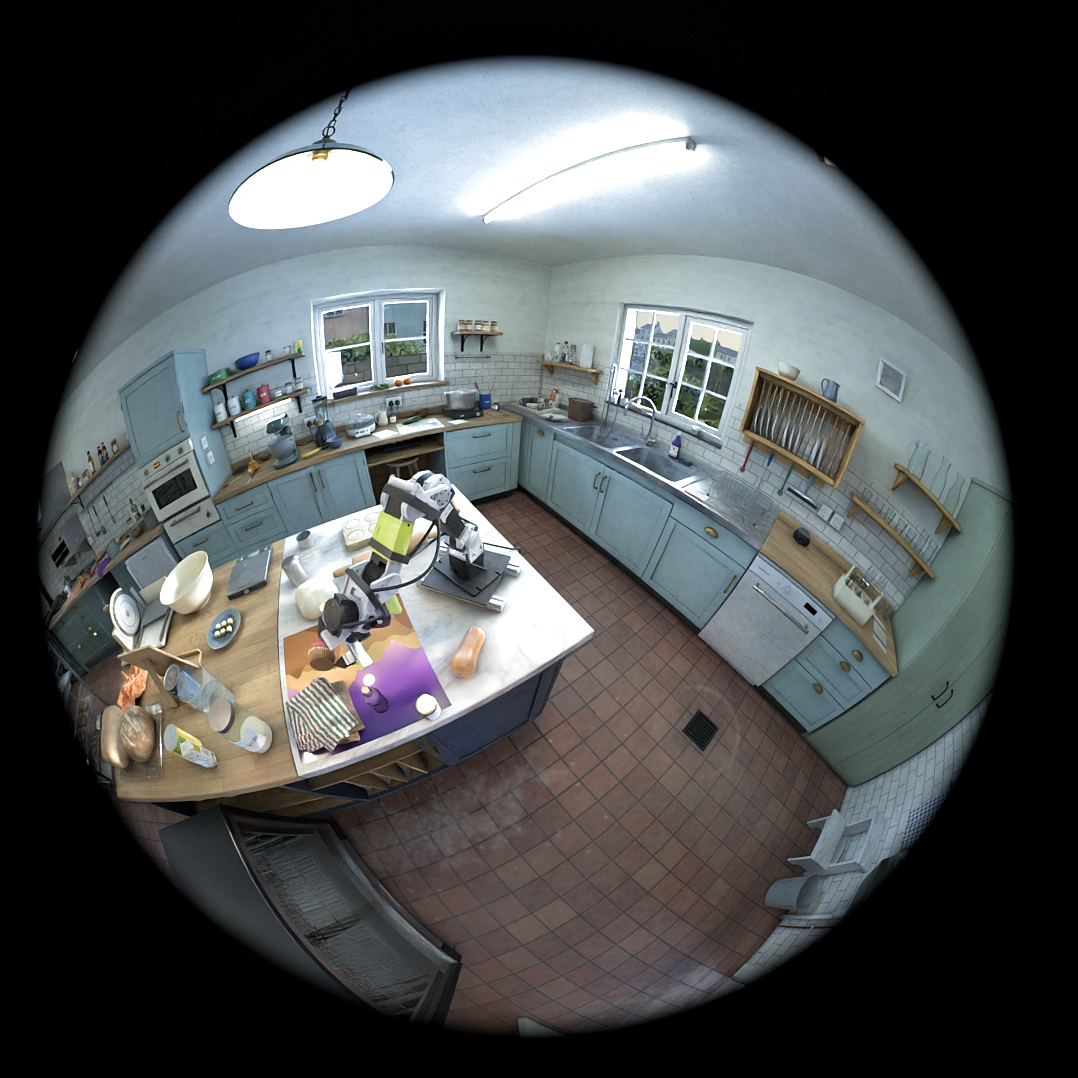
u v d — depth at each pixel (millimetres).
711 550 1430
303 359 1440
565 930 376
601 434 2365
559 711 1327
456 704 533
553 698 1386
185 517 948
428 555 892
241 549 1444
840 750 645
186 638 433
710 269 1000
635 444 2116
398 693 531
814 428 990
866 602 696
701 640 1698
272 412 1507
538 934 361
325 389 1865
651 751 1131
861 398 620
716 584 1461
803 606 960
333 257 1008
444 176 465
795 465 1182
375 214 680
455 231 1156
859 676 639
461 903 485
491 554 866
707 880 465
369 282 1348
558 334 2433
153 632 345
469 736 809
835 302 444
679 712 1297
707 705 1312
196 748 193
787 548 1121
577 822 858
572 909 478
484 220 967
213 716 239
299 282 987
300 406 1650
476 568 771
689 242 863
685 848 662
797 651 1010
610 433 2295
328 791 526
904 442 437
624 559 2078
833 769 671
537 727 1252
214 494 1147
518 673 607
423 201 672
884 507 681
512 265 1846
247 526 1418
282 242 529
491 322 2092
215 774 208
